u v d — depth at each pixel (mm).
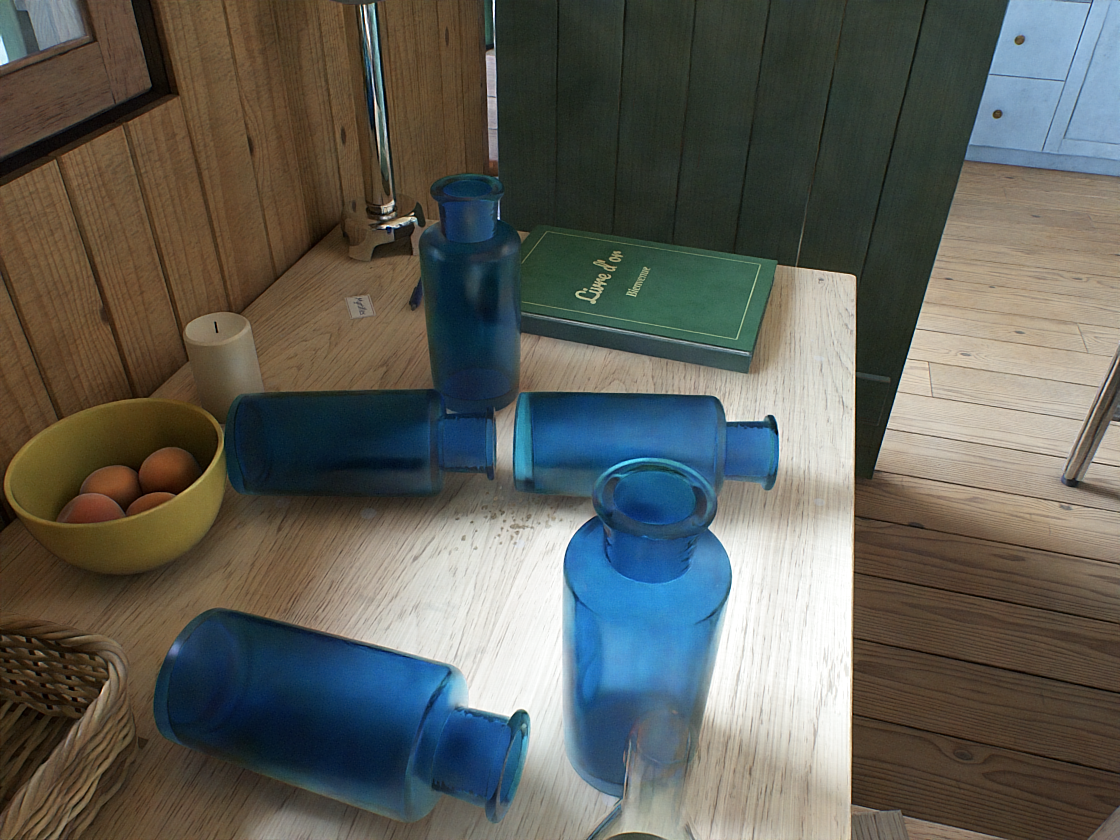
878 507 1885
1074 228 3010
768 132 1585
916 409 2168
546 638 639
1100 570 1746
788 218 1663
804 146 1580
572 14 1570
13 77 663
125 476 693
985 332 2461
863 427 1869
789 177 1619
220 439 677
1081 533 1829
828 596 673
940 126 1495
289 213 1072
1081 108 3273
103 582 676
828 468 794
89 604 658
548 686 606
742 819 532
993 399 2206
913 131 1512
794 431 836
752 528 731
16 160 712
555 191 1778
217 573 685
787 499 760
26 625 536
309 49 1053
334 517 736
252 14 934
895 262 1650
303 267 1086
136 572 655
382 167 1068
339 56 1124
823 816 534
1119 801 1359
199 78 870
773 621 654
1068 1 3092
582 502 754
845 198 1611
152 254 847
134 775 550
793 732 580
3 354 698
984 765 1406
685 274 1031
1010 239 2934
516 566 695
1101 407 1821
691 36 1533
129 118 794
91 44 731
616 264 1049
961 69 1438
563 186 1762
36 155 721
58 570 685
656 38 1551
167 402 716
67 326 758
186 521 641
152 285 855
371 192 1085
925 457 2022
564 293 992
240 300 1003
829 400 877
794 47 1493
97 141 756
